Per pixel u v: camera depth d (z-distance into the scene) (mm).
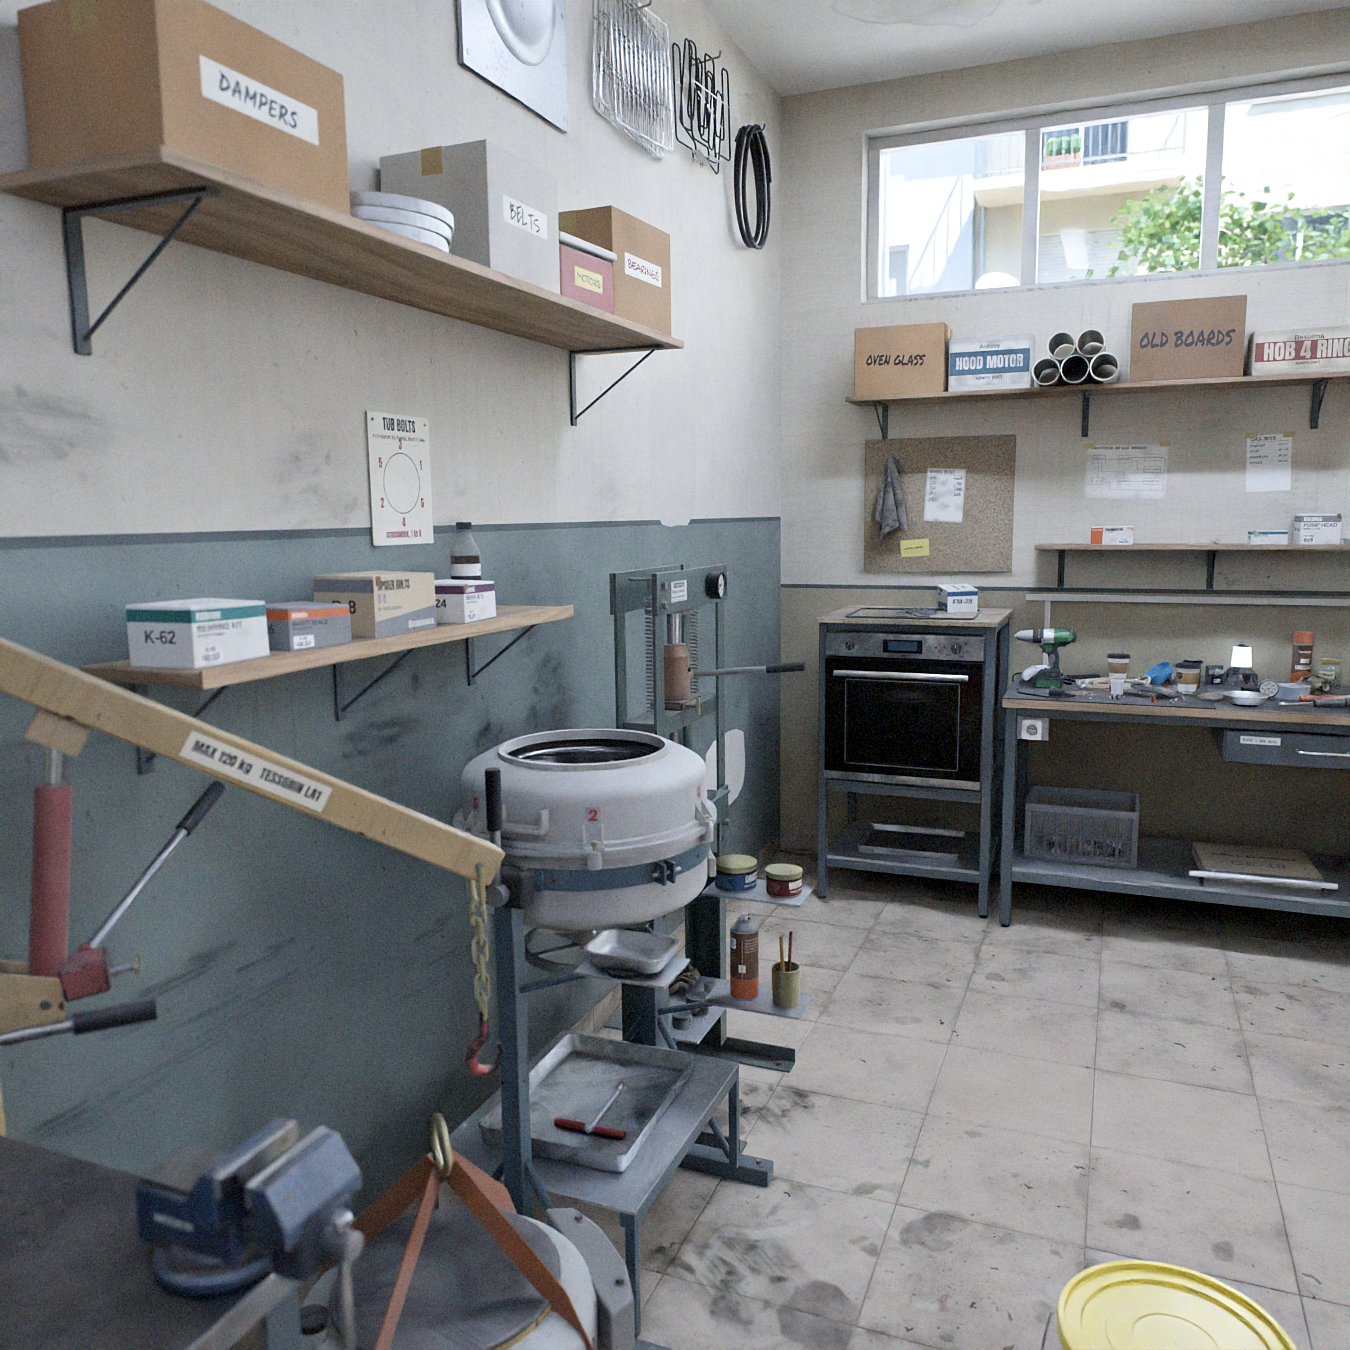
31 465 1535
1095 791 4323
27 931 1560
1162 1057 3128
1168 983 3612
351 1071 2248
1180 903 4340
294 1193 973
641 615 3510
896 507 4594
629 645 3434
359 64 2140
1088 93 4196
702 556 3996
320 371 2074
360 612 1953
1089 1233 2373
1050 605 4501
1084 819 4353
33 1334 949
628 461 3369
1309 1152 2660
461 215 2124
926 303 4524
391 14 2224
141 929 1744
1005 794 4043
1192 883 3889
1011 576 4544
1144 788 4460
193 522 1807
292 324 2000
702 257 3871
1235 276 4095
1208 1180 2554
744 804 4574
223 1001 1913
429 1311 1638
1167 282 4182
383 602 1965
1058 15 3899
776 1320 2128
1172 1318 1616
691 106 3536
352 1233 987
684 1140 2222
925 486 4610
